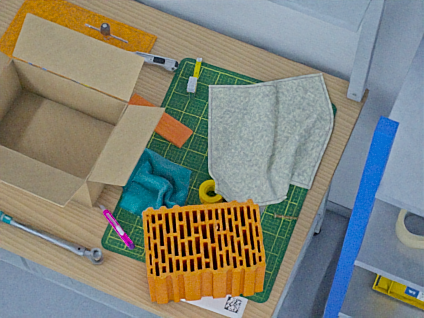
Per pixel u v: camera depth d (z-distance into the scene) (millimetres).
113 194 2875
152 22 3114
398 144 2436
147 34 3091
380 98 3089
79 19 3114
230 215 2656
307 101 2992
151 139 2945
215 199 2833
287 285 3513
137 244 2810
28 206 2859
